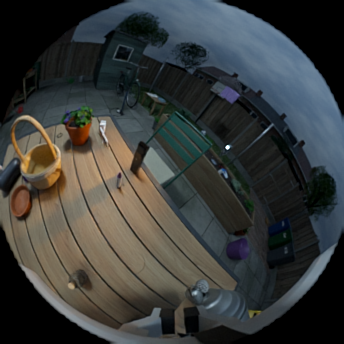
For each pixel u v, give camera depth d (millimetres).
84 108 267
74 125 278
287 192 2294
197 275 281
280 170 2403
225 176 1492
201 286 65
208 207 1582
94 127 437
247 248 1148
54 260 91
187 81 3558
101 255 196
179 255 312
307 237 962
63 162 263
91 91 1866
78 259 147
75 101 1341
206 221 1395
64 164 263
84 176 297
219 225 1472
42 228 115
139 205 359
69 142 313
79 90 1628
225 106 3092
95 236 220
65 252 133
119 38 908
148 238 304
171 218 393
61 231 159
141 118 2130
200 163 1456
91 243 201
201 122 3966
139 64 3031
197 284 68
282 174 2371
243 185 3006
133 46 1384
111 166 383
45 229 122
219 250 1184
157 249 294
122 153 449
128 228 292
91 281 126
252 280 987
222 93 1688
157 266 256
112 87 2377
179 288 224
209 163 1362
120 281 172
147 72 3692
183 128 761
